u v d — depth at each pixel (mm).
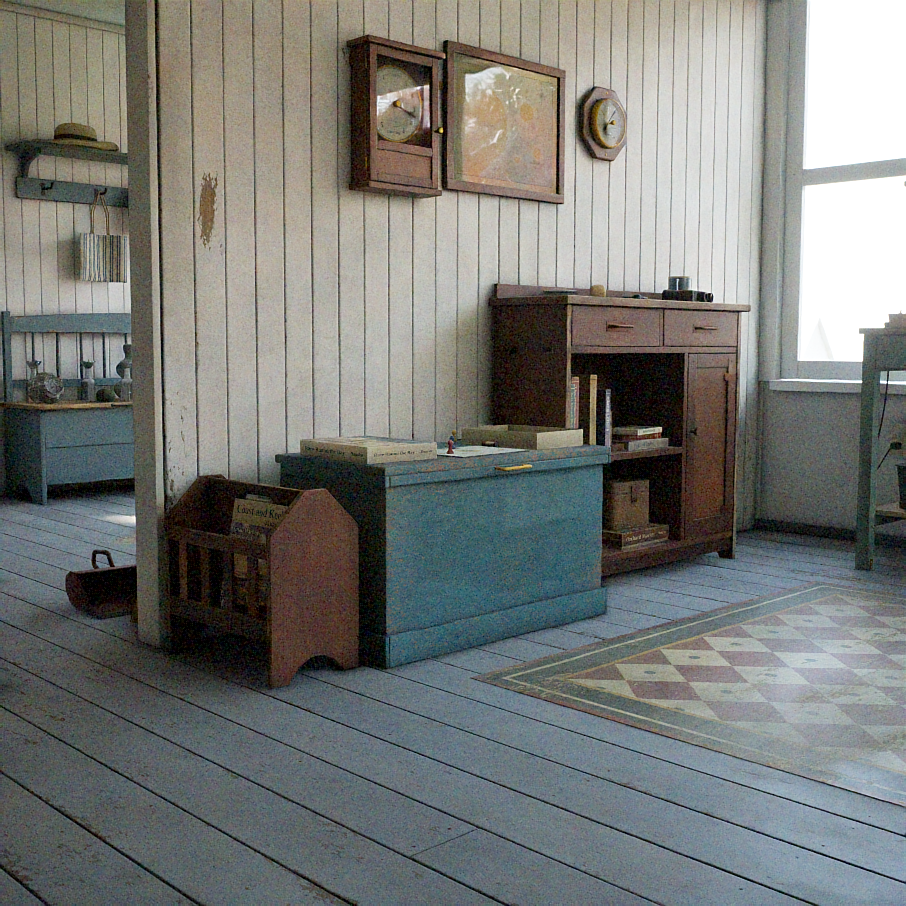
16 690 2427
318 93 2979
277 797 1855
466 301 3405
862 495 3751
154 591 2761
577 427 3372
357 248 3104
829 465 4386
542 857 1638
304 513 2471
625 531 3616
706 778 1941
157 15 2649
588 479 3069
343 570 2563
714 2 4181
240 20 2802
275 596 2429
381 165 3043
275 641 2437
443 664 2638
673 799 1850
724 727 2197
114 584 3321
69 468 5333
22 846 1667
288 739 2130
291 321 2970
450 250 3345
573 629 2969
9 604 3236
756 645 2804
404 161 3098
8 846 1666
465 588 2771
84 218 5750
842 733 2163
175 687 2453
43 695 2393
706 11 4150
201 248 2770
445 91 3269
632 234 3937
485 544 2809
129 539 4324
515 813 1795
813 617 3096
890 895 1524
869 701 2359
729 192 4331
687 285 3962
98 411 5415
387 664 2595
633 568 3581
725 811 1802
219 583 2761
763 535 4462
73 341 5756
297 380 2996
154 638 2776
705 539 3837
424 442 2744
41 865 1606
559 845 1679
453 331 3376
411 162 3116
